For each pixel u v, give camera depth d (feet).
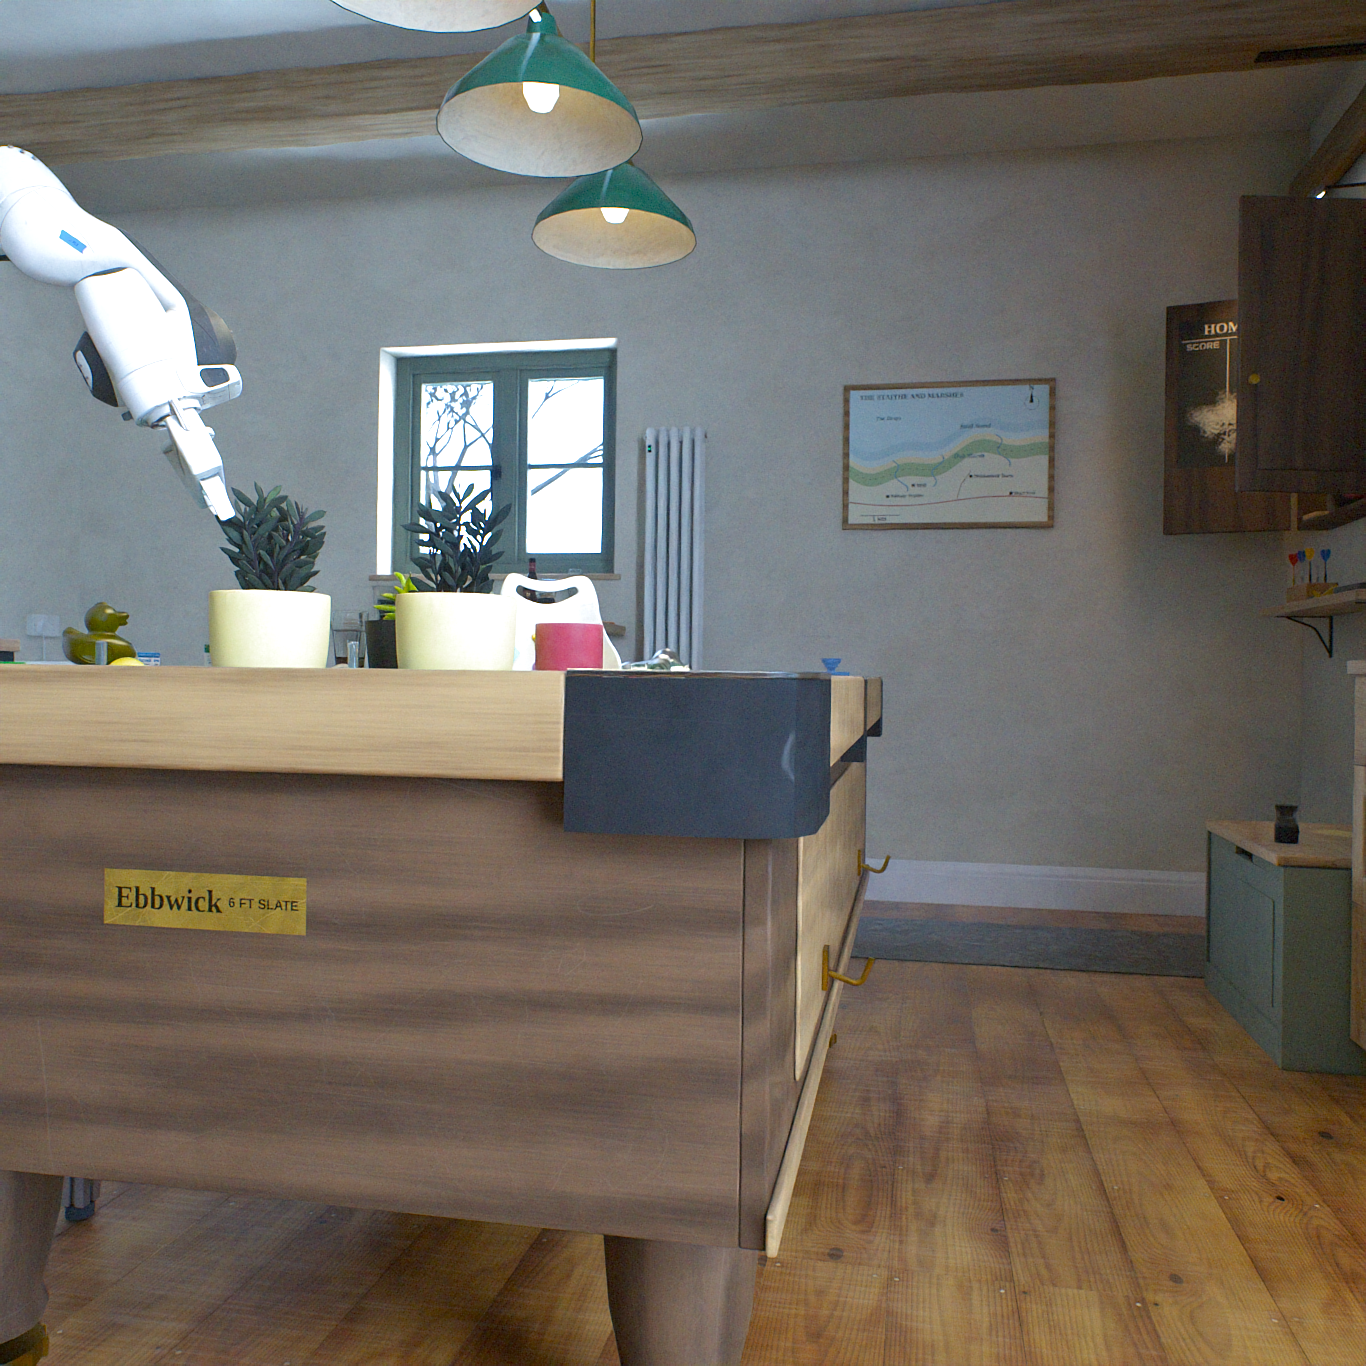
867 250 14.472
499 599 4.396
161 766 3.347
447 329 15.524
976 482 14.180
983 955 11.502
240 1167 3.416
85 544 16.553
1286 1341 4.840
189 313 4.820
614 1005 3.202
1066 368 14.016
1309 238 10.188
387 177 15.175
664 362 14.959
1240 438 10.179
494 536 4.492
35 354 15.697
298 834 3.384
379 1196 3.332
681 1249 3.592
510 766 3.141
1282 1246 5.657
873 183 14.461
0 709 3.443
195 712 3.321
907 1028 9.107
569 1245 5.571
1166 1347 4.785
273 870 3.399
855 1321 4.946
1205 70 11.162
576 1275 5.294
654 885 3.182
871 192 14.465
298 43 11.964
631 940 3.194
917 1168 6.502
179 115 12.641
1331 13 10.464
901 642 14.376
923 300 14.340
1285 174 13.558
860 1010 9.585
